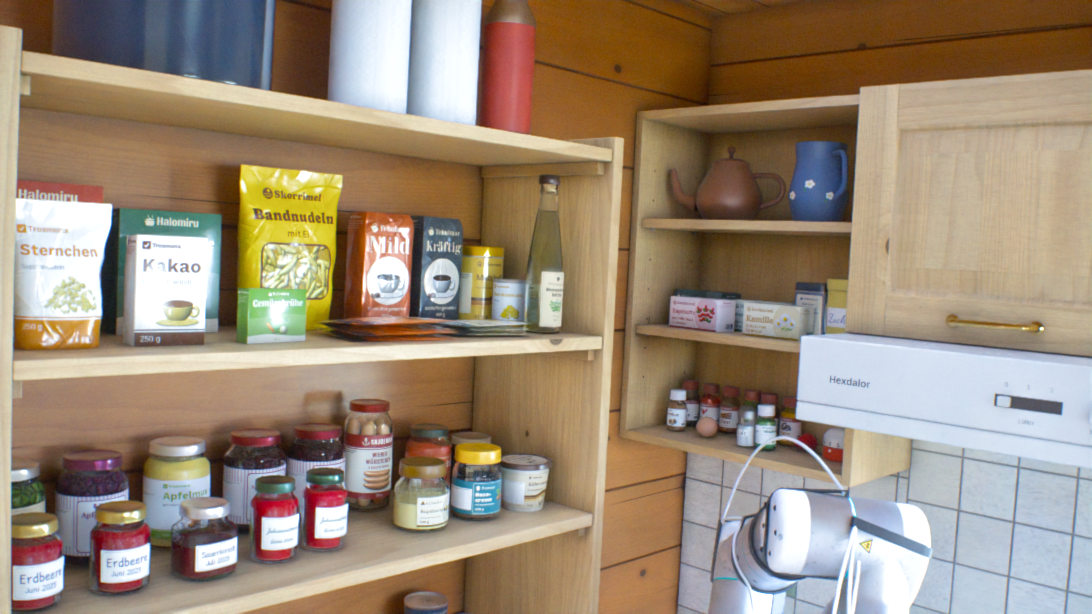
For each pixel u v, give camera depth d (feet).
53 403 4.056
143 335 3.566
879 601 3.568
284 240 4.393
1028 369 4.218
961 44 5.970
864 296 5.283
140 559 3.612
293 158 4.809
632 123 6.688
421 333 4.339
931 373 4.527
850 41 6.497
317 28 4.850
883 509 3.670
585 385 5.155
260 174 4.361
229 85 3.467
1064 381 4.112
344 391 5.131
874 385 4.727
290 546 4.076
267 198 4.383
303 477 4.619
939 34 6.068
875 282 5.238
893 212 5.171
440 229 5.093
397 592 5.487
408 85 4.682
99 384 4.193
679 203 6.785
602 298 5.070
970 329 4.878
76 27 3.388
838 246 6.494
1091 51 5.442
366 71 4.283
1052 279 4.608
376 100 4.303
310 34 4.824
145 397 4.348
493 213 5.659
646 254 6.794
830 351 4.894
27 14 3.864
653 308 6.897
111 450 4.047
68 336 3.348
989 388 4.337
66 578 3.718
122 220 3.894
